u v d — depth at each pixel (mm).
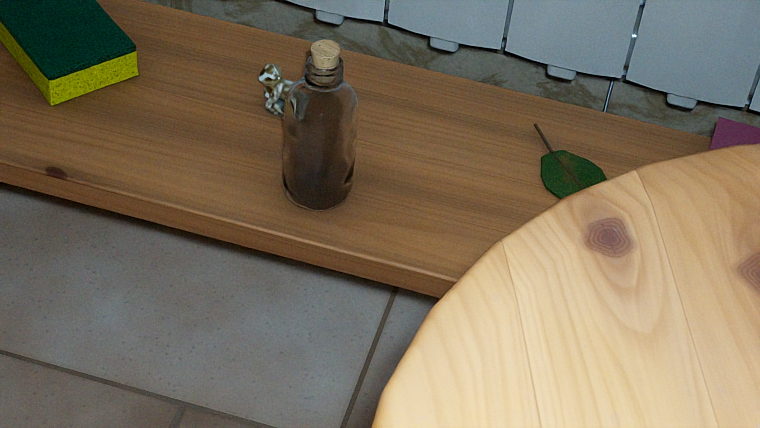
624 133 852
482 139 837
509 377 358
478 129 843
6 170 795
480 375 357
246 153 812
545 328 371
